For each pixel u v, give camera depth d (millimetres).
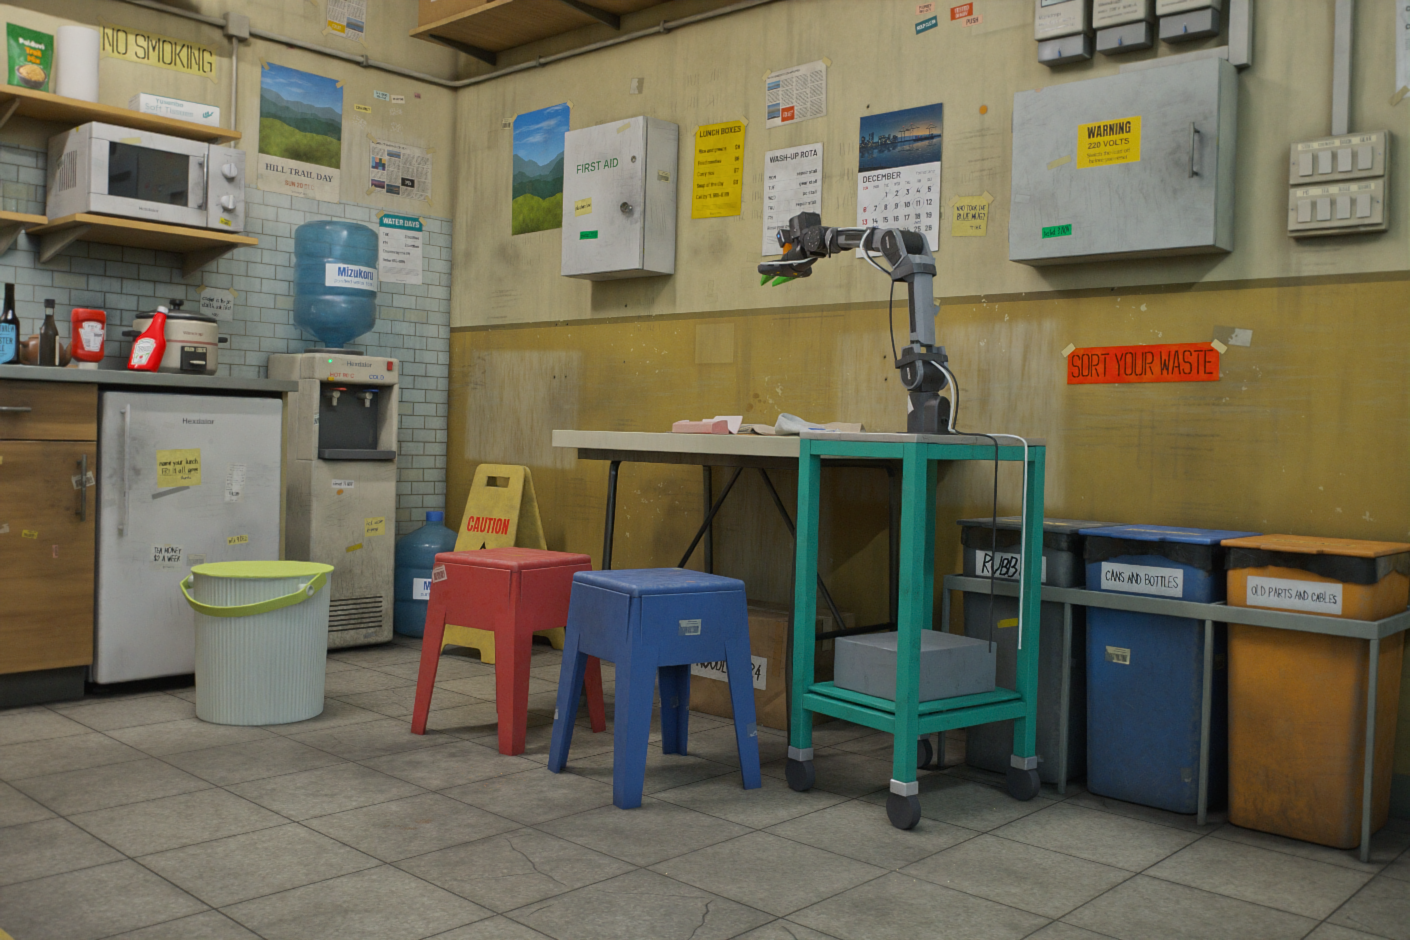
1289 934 1886
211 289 3987
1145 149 2747
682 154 3860
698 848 2215
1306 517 2626
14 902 1864
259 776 2579
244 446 3489
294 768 2648
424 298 4580
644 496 3965
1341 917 1960
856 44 3418
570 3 3895
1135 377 2879
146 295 3837
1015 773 2578
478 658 3982
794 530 2904
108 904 1870
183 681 3490
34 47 3417
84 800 2375
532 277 4343
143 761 2661
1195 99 2672
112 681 3245
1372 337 2541
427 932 1809
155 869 2024
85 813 2298
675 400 3875
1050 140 2901
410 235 4525
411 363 4549
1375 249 2537
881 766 2808
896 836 2313
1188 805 2488
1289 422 2650
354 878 2015
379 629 4107
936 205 3238
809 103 3525
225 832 2219
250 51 4055
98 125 3368
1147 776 2538
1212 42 2763
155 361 3496
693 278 3826
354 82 4337
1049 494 3025
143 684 3433
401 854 2136
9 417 3049
